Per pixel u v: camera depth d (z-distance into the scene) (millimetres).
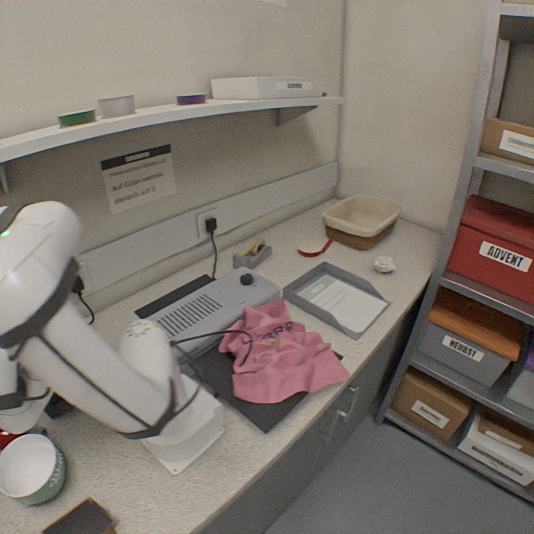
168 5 651
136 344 378
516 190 971
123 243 840
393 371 1594
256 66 933
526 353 899
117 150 734
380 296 892
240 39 846
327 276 985
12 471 415
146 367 349
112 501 433
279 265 1056
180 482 473
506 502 1017
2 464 401
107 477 469
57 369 232
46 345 213
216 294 765
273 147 1143
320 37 1080
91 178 713
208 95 858
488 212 898
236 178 1072
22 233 234
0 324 199
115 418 283
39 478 441
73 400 260
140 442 535
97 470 478
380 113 1237
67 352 231
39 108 557
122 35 613
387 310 852
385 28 1044
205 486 469
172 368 383
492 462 1054
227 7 765
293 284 916
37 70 519
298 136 1221
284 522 1079
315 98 871
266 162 1148
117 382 267
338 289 928
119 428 299
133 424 296
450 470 1197
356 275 930
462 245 909
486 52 594
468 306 1091
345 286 939
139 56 666
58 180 653
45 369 229
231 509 582
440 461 1243
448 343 1073
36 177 612
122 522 405
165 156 843
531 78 778
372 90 1213
